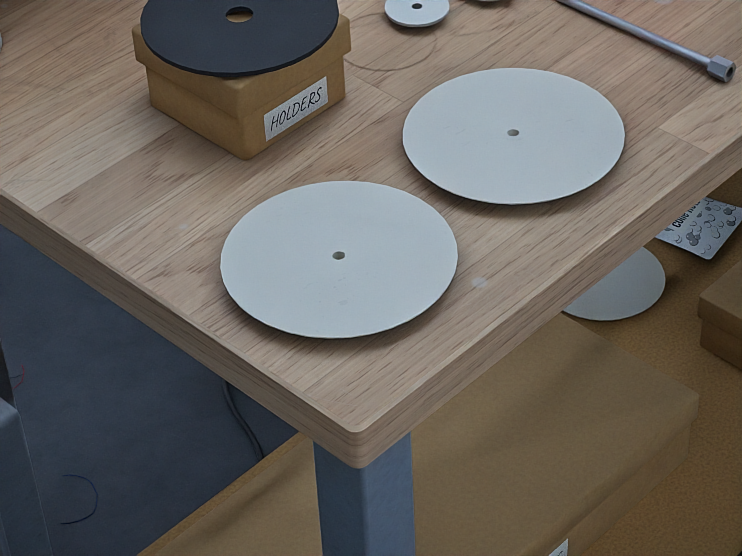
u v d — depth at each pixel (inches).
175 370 82.55
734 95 43.43
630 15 46.00
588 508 62.26
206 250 40.14
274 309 38.16
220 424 80.01
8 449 29.81
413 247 39.40
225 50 41.40
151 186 41.82
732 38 45.11
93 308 85.74
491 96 43.19
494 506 61.48
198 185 41.78
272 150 42.61
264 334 38.14
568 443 63.41
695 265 74.48
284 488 62.43
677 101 43.35
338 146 42.62
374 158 42.24
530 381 65.65
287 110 42.54
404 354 37.55
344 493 41.11
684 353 70.85
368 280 38.69
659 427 63.78
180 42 41.70
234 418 80.24
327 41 42.28
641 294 72.83
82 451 79.17
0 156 42.85
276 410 37.87
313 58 42.19
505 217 40.55
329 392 36.85
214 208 41.17
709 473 66.36
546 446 63.35
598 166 41.14
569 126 42.24
